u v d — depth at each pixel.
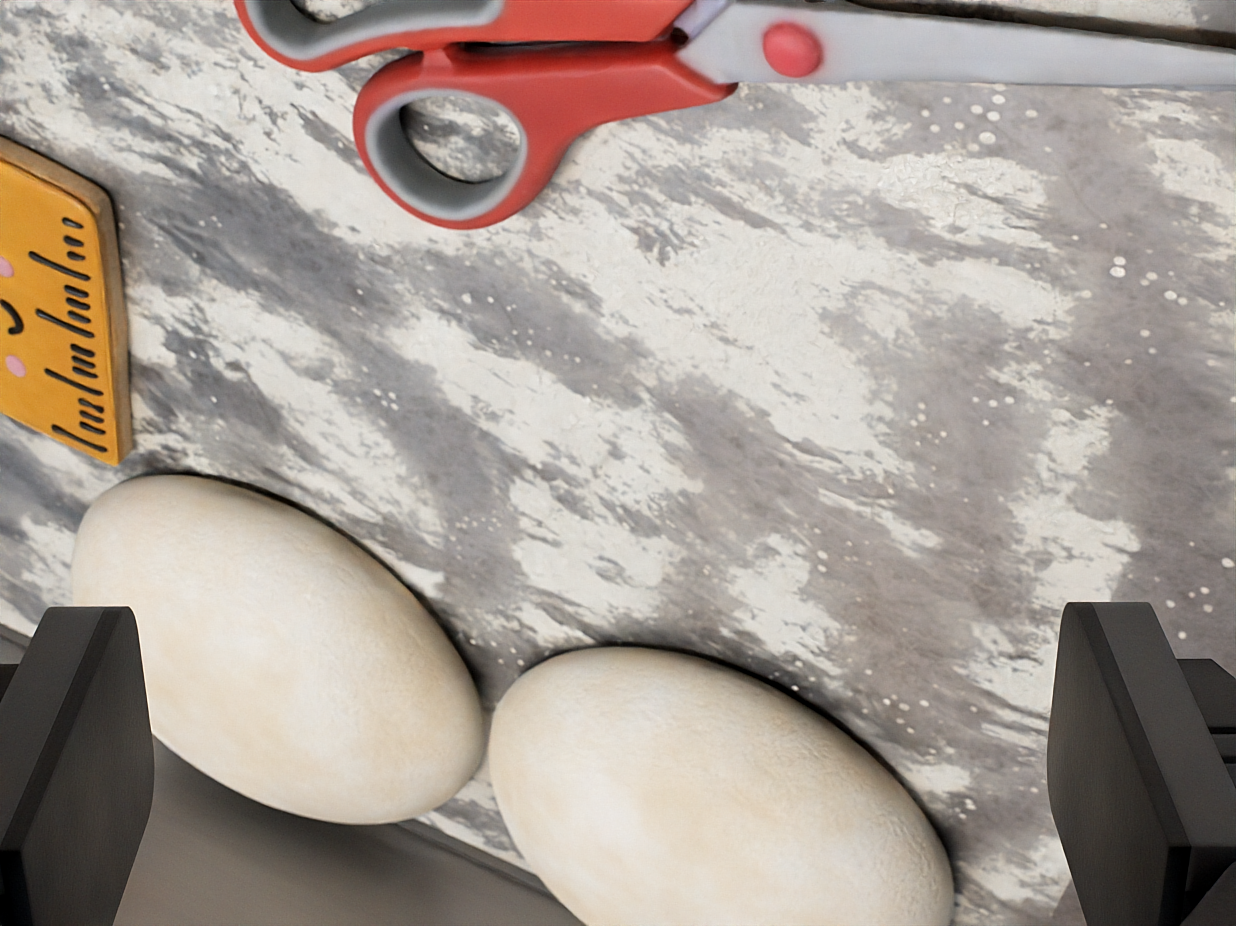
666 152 0.392
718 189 0.392
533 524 0.496
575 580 0.505
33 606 0.651
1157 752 0.155
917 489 0.427
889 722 0.489
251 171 0.451
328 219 0.451
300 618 0.529
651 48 0.365
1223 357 0.366
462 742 0.558
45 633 0.172
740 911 0.507
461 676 0.549
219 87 0.436
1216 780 0.151
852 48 0.344
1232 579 0.404
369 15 0.390
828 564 0.457
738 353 0.421
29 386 0.539
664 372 0.436
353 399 0.494
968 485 0.419
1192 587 0.411
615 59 0.368
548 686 0.518
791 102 0.370
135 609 0.550
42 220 0.483
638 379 0.442
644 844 0.506
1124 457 0.394
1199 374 0.371
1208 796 0.150
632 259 0.416
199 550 0.534
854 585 0.458
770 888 0.499
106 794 0.169
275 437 0.521
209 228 0.472
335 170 0.437
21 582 0.642
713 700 0.492
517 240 0.427
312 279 0.468
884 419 0.416
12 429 0.578
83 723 0.162
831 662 0.482
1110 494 0.402
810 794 0.489
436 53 0.387
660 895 0.516
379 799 0.569
